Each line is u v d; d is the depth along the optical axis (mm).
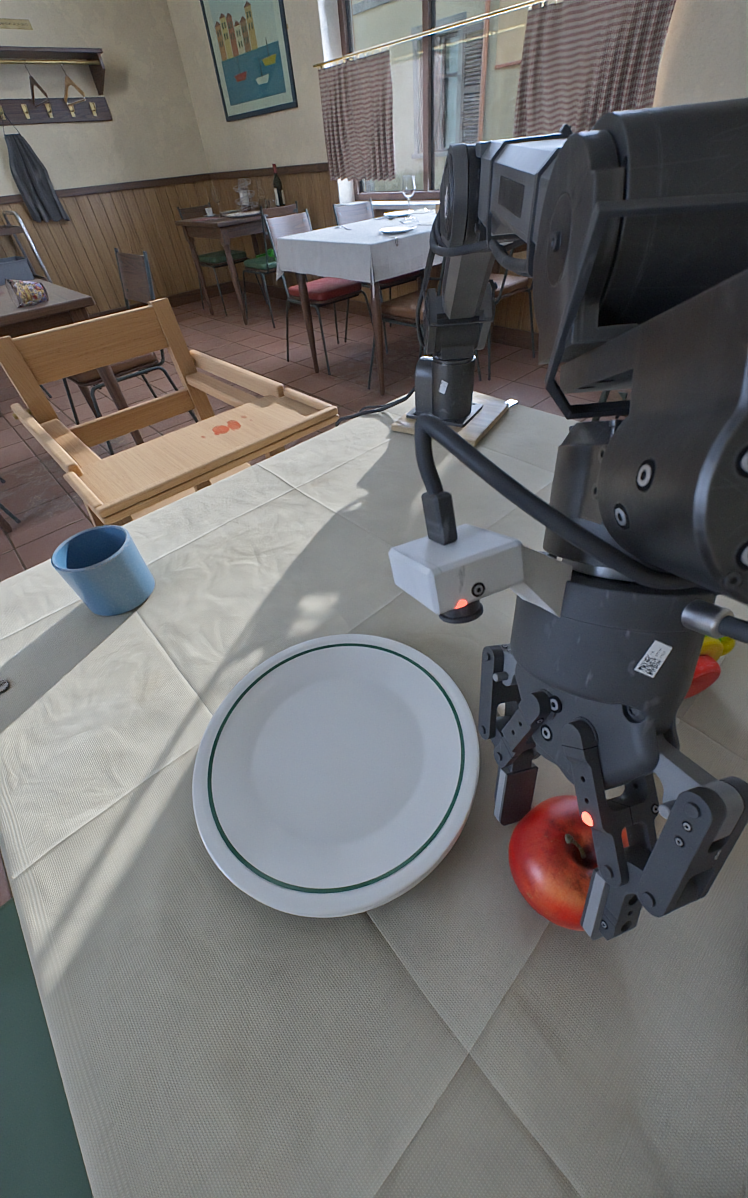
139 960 255
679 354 110
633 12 1945
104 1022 237
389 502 565
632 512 126
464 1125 203
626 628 160
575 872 224
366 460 646
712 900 254
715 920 248
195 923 265
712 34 1857
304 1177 196
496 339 3259
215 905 271
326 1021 231
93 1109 215
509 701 268
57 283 4228
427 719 329
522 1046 219
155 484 647
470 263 463
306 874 260
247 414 838
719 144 121
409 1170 195
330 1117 208
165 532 555
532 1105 206
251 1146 203
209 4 3542
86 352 935
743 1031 217
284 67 3353
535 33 2208
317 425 787
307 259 2497
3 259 3836
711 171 122
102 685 395
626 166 127
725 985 229
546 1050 218
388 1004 234
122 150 4102
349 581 466
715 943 241
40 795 328
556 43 2185
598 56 2095
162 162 4328
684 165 122
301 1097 213
